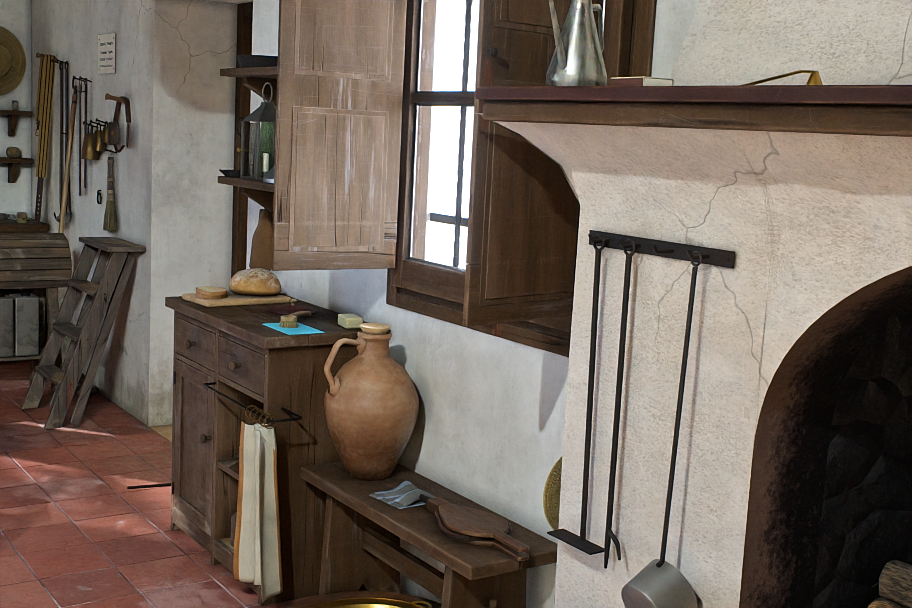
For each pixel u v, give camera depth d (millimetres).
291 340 3538
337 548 3537
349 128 3433
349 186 3460
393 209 3550
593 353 2340
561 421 3037
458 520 3076
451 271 3368
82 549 4042
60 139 6708
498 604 3072
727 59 2125
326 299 4098
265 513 3483
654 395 2246
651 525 2265
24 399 5843
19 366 6855
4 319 5986
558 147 2341
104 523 4310
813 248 1912
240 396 3921
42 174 6770
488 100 2528
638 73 2732
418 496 3304
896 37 1839
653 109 1940
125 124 5801
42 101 6711
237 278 4135
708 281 2117
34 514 4366
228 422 3911
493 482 3298
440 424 3515
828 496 2184
